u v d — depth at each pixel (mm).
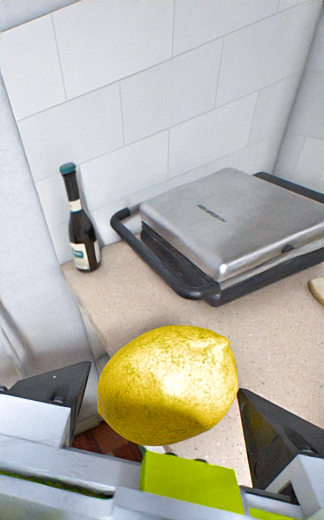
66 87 498
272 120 657
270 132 675
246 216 509
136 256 689
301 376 429
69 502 95
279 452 124
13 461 104
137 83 527
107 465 104
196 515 82
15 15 432
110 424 189
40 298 799
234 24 518
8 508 103
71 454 107
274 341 473
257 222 493
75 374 165
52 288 789
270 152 709
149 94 545
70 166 531
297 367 438
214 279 480
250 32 533
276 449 127
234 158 689
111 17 460
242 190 560
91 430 1410
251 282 501
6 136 524
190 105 580
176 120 590
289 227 467
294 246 466
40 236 676
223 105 601
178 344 157
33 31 442
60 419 121
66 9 439
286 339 470
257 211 510
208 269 479
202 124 612
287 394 417
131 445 1323
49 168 575
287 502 113
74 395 140
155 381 156
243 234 483
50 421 120
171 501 85
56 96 502
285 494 116
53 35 452
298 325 481
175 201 592
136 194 672
